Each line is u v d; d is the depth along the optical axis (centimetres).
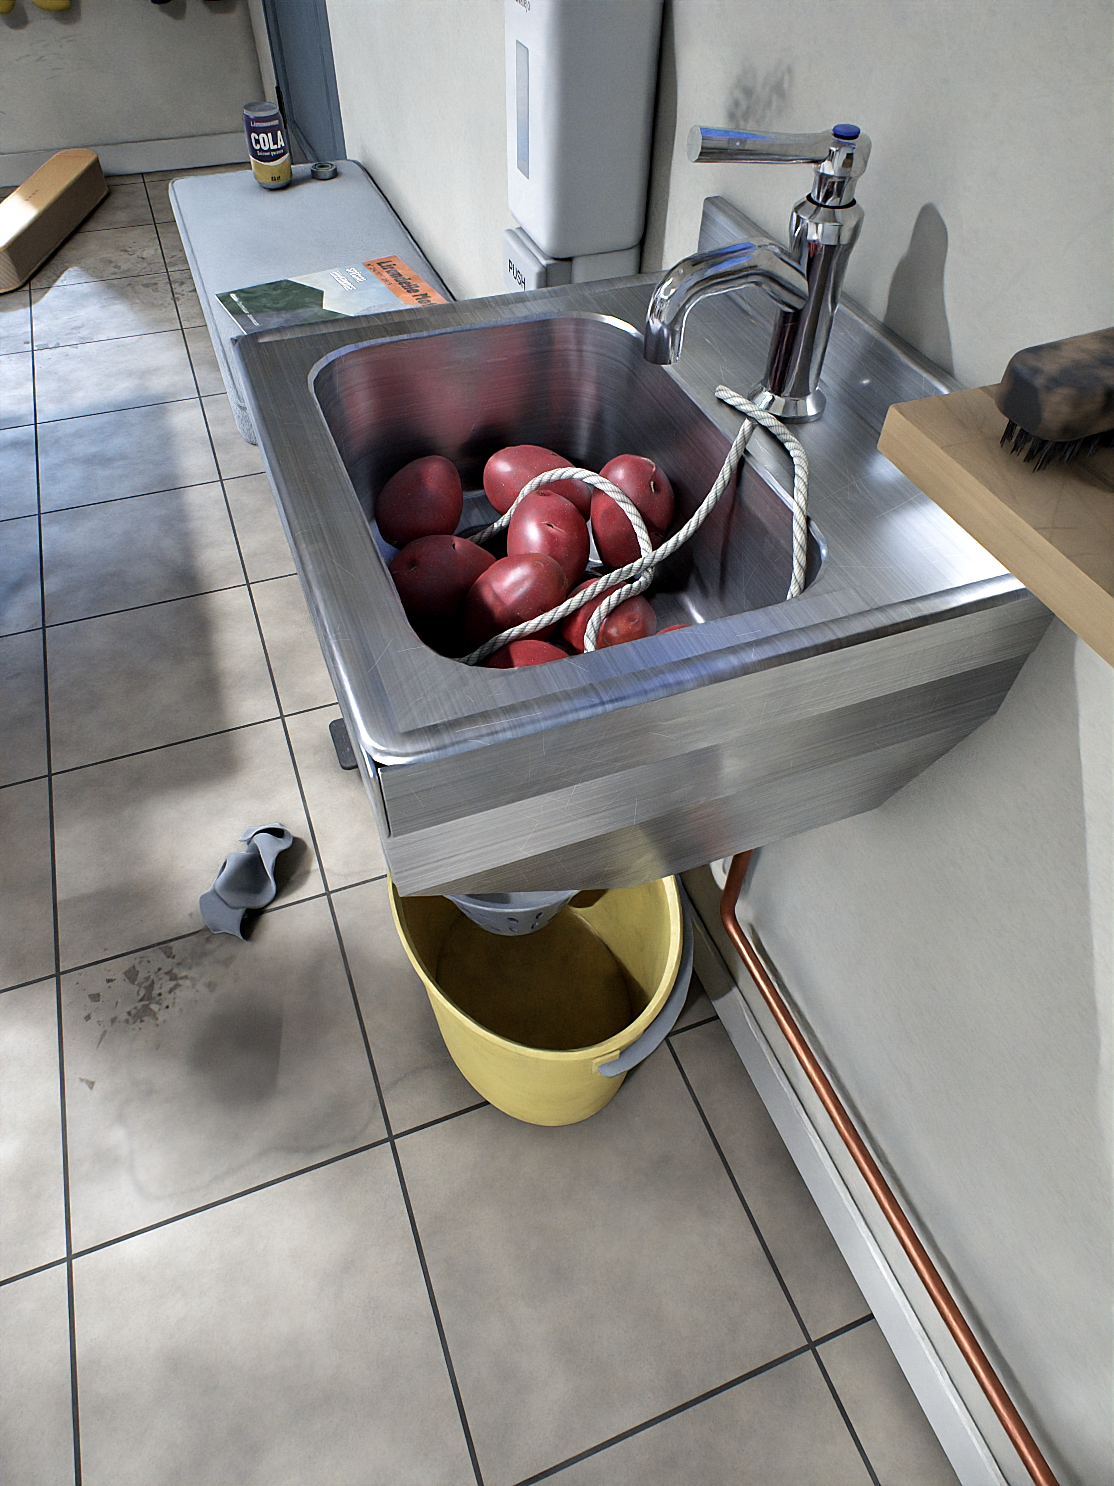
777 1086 99.0
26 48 254.8
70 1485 81.5
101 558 164.1
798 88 56.2
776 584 53.5
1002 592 45.8
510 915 90.9
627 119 71.0
